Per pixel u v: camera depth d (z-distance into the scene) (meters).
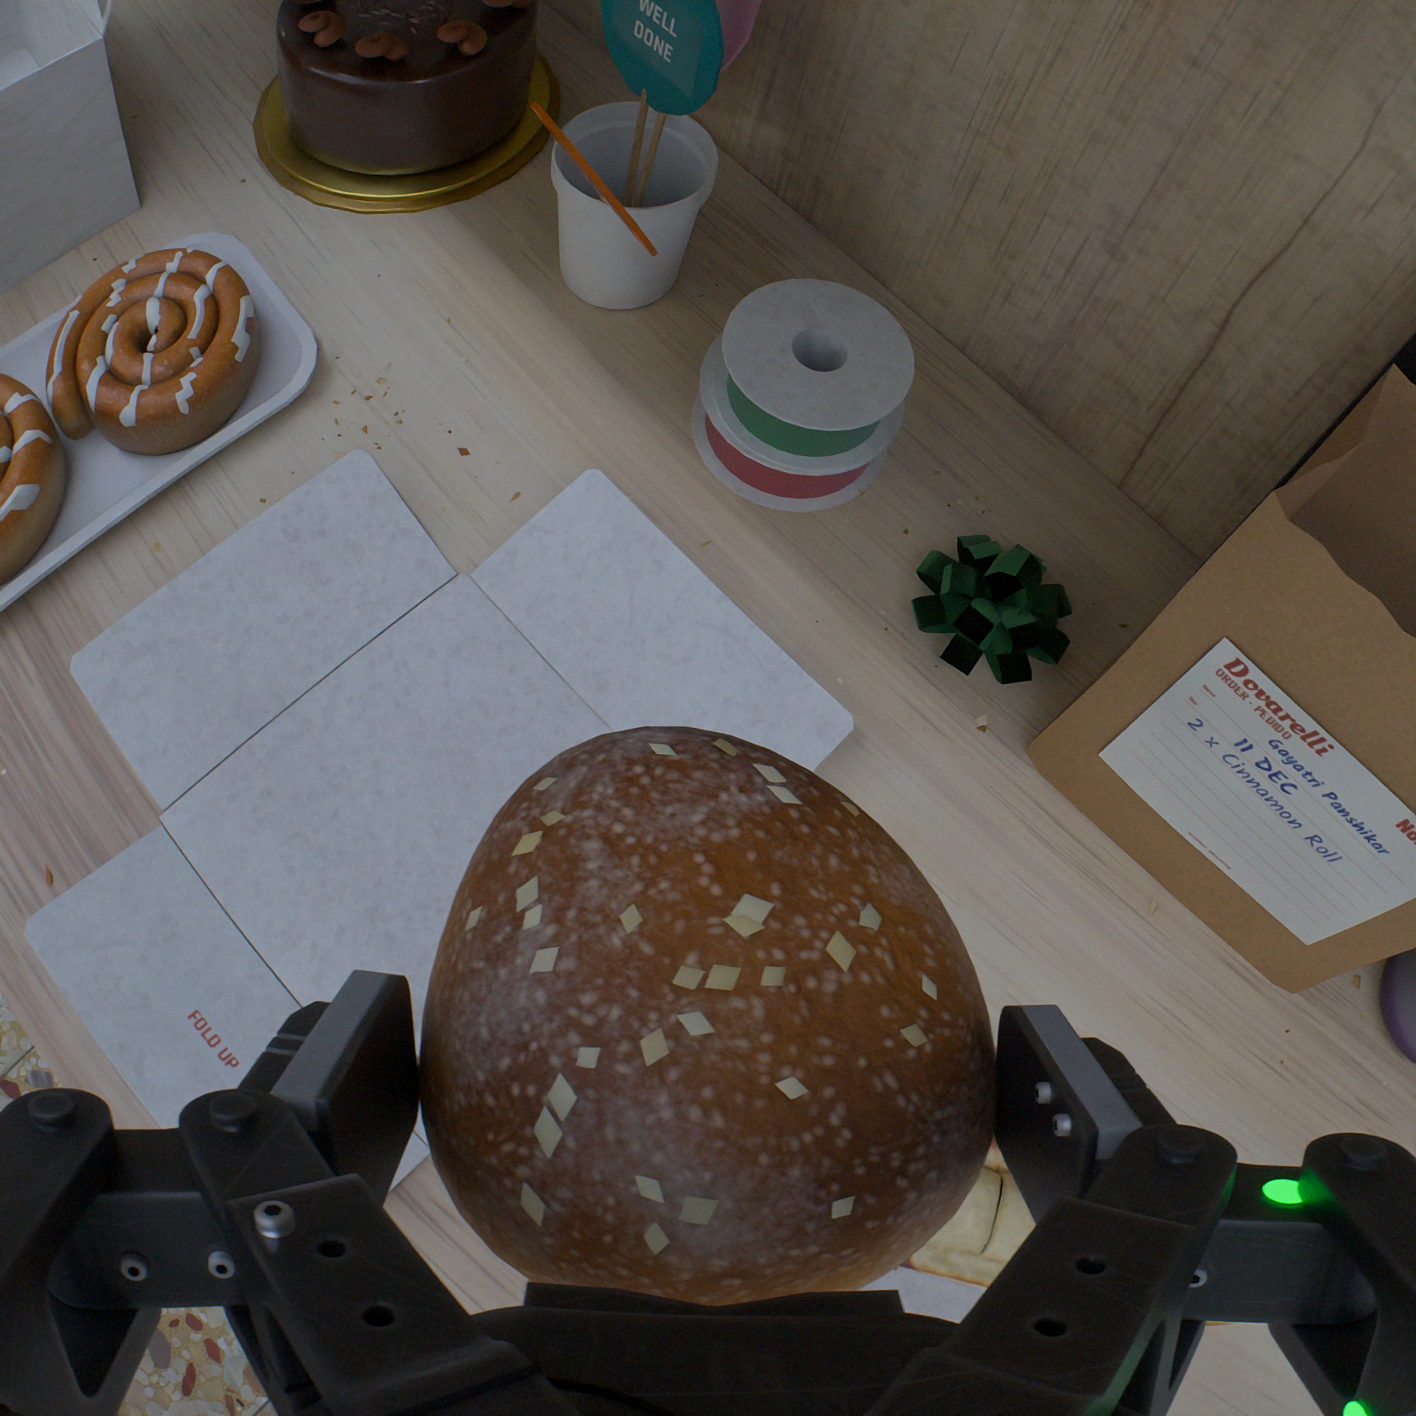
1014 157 0.492
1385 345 0.445
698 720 0.422
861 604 0.486
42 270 0.387
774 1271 0.112
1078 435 0.572
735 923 0.127
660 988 0.118
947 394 0.564
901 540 0.510
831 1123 0.118
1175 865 0.457
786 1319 0.075
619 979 0.117
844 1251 0.117
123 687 0.322
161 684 0.332
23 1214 0.055
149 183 0.433
